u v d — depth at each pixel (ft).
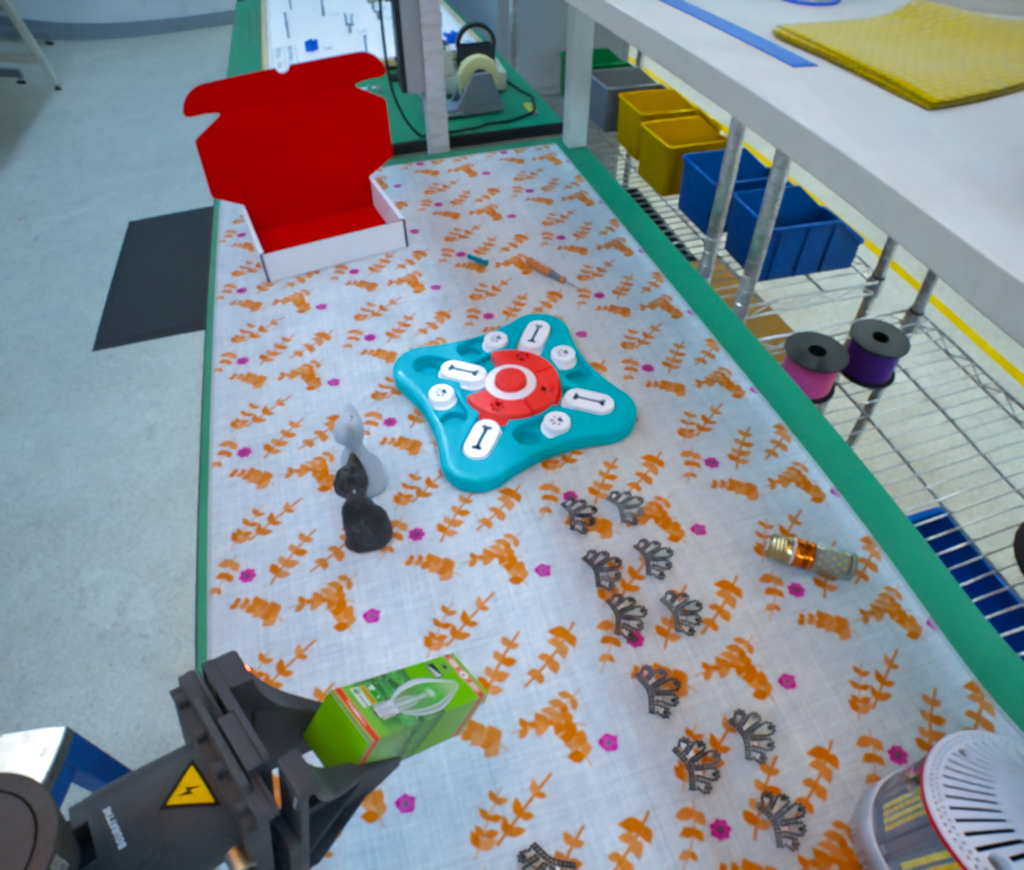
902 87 1.159
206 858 0.882
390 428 2.624
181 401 6.308
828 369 3.246
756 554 2.203
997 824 1.225
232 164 3.363
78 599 4.805
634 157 5.397
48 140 11.048
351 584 2.138
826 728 1.794
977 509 5.315
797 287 7.536
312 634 2.018
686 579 2.141
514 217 3.777
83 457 5.812
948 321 7.114
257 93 3.188
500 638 2.005
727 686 1.893
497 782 1.721
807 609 2.059
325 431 2.615
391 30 6.140
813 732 1.789
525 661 1.954
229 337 3.035
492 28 6.510
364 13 6.651
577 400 2.576
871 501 2.353
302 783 0.878
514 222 3.738
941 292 7.505
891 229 0.932
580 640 1.998
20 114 11.894
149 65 13.890
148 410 6.227
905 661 1.921
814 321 7.093
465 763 1.755
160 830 0.850
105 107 12.121
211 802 0.896
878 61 1.238
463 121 4.755
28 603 4.769
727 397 2.731
